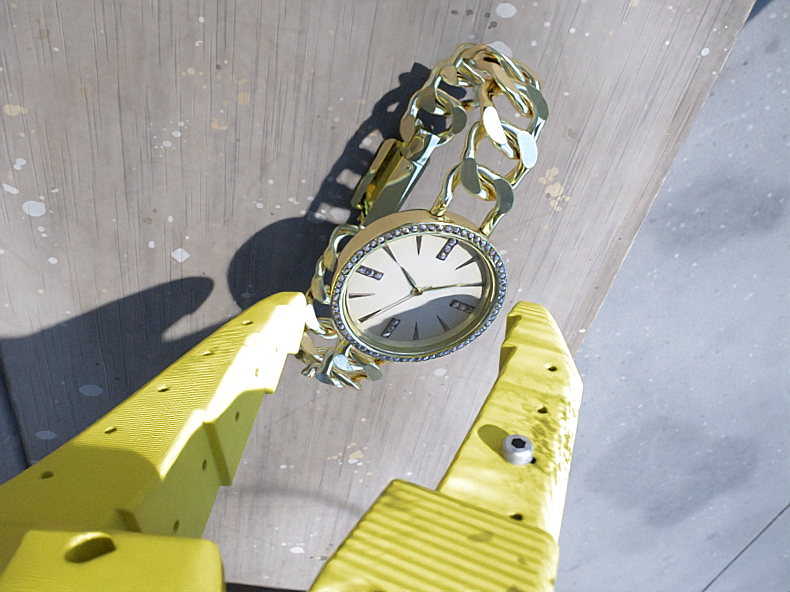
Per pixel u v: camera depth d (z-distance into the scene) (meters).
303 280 0.180
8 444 0.208
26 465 0.220
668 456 1.857
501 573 0.055
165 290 0.176
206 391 0.095
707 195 1.263
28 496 0.077
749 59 1.088
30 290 0.169
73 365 0.188
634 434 1.760
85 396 0.197
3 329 0.176
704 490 2.015
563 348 0.103
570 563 2.207
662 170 0.174
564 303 0.201
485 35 0.143
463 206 0.172
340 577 0.053
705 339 1.544
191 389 0.096
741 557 2.378
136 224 0.161
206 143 0.150
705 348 1.566
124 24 0.131
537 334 0.106
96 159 0.149
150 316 0.181
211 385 0.096
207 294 0.179
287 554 0.273
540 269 0.190
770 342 1.587
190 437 0.089
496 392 0.093
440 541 0.058
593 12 0.143
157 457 0.083
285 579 0.287
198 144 0.150
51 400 0.196
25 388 0.191
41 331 0.179
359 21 0.138
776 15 1.045
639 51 0.151
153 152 0.150
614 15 0.145
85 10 0.129
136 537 0.059
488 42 0.144
